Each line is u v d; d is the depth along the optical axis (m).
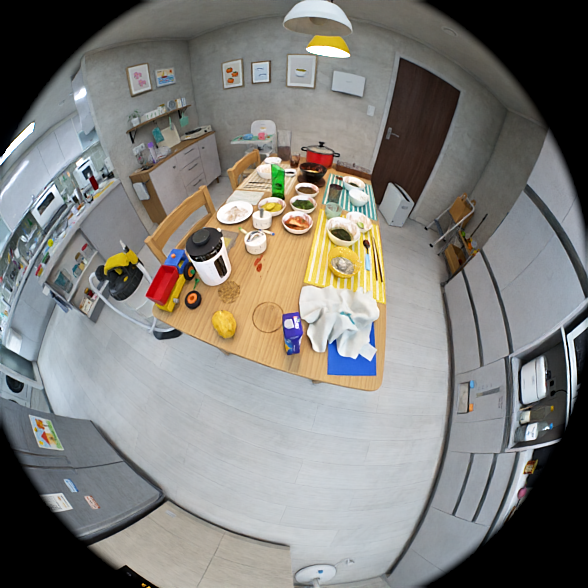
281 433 0.926
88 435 0.479
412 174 1.581
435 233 1.986
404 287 1.476
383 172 1.749
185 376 1.069
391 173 1.711
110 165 0.865
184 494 0.617
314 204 0.764
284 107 1.429
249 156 0.987
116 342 1.125
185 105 1.203
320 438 0.907
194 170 1.696
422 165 1.417
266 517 0.594
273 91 1.265
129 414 0.852
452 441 0.642
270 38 0.640
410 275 1.551
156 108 0.965
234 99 1.389
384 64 0.631
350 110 1.263
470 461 0.371
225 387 1.058
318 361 0.459
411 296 1.429
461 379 0.847
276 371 1.126
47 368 0.734
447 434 0.771
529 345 0.277
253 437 0.905
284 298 0.550
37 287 0.783
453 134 0.865
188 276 0.546
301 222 0.705
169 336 1.187
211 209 0.843
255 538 0.476
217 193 2.173
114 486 0.292
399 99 0.914
